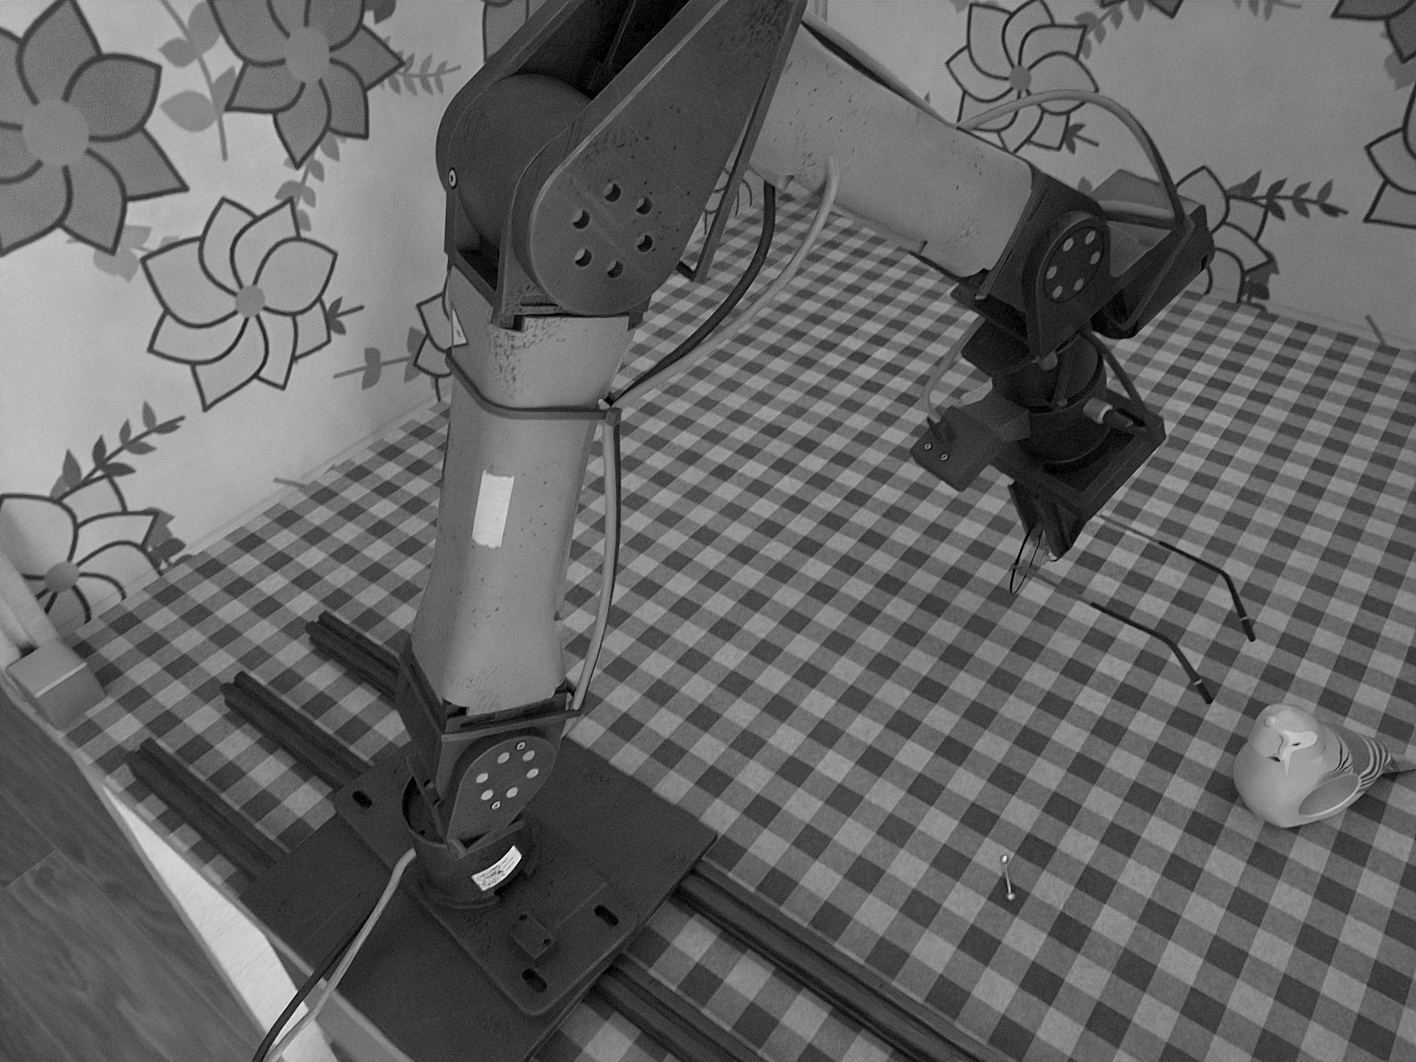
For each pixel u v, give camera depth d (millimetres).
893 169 433
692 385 994
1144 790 653
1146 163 1051
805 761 677
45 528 737
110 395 737
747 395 979
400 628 775
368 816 614
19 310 669
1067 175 1106
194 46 691
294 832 651
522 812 564
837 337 1048
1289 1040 541
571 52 408
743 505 864
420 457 926
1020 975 570
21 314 671
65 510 743
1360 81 908
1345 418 924
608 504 443
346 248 843
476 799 505
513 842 559
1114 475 623
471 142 379
